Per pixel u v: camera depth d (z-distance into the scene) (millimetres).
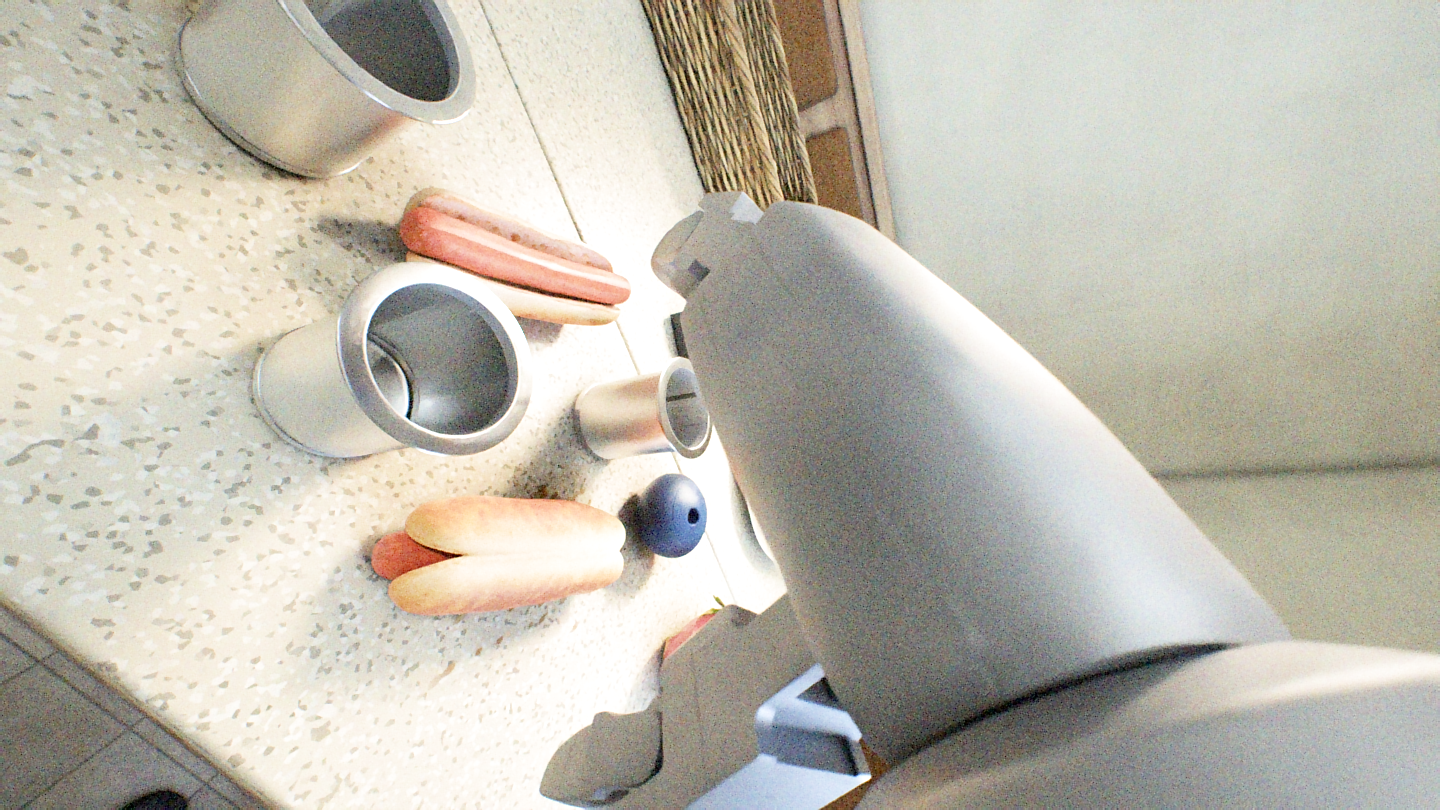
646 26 427
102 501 124
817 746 72
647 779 76
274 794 147
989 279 1144
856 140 1035
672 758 74
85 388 124
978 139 1019
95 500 123
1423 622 787
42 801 511
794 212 70
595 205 328
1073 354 1163
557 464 268
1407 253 890
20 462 114
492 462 230
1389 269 908
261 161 163
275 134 153
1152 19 852
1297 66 823
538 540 201
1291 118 855
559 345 281
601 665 280
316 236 175
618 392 271
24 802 501
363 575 176
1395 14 763
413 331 178
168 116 144
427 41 164
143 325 135
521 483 244
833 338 52
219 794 627
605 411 271
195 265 146
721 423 63
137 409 132
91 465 124
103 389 127
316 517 165
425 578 169
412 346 186
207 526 141
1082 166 984
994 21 921
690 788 68
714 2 397
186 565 136
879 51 1001
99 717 550
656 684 324
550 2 311
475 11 254
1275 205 917
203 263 147
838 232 62
